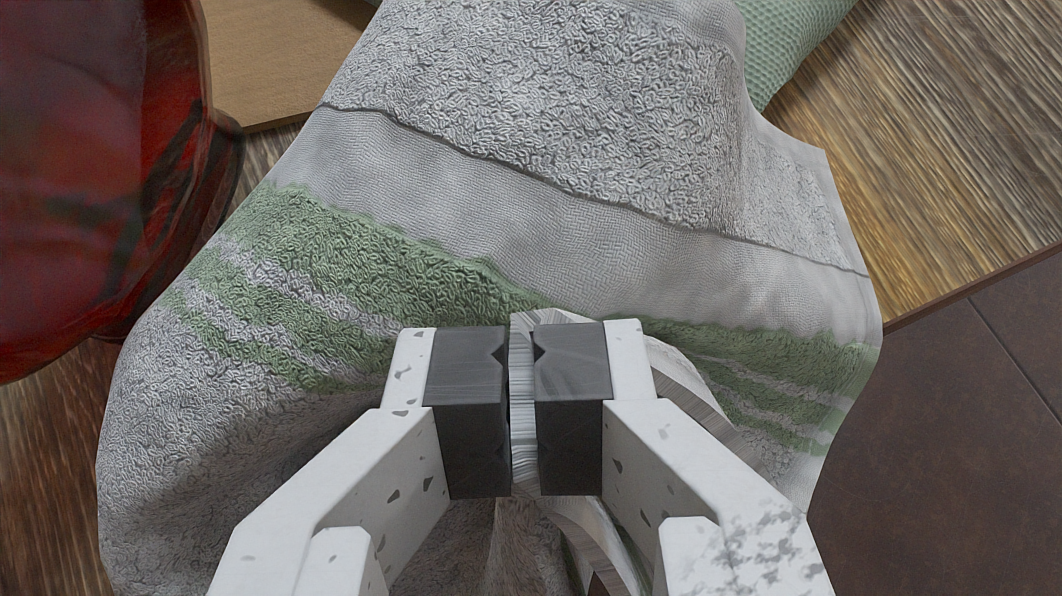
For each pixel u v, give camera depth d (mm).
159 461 136
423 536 85
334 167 130
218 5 234
